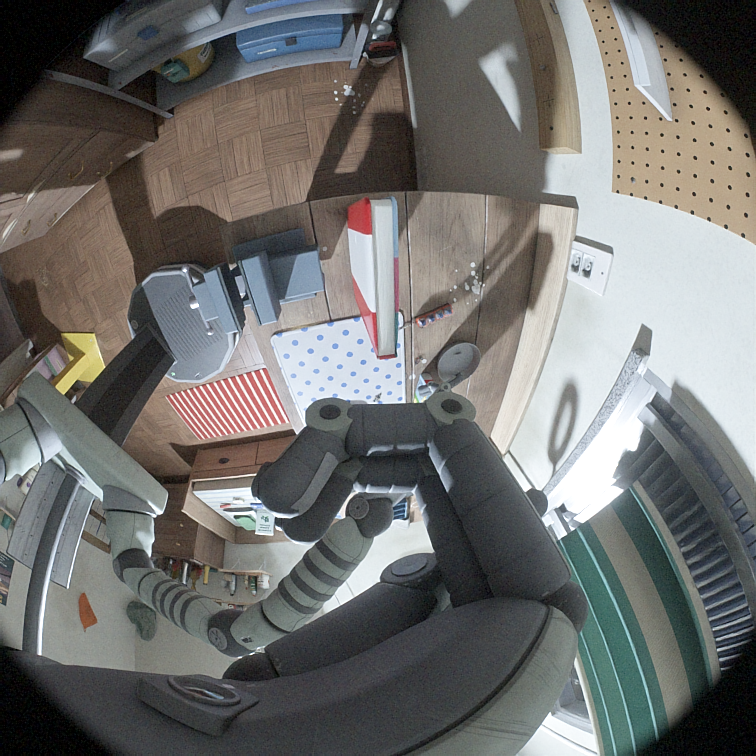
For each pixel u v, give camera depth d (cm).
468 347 53.9
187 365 106.2
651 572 13.4
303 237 33.5
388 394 58.3
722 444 10.0
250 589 147.6
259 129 66.3
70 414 28.6
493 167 44.2
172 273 78.2
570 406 43.7
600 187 21.4
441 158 64.6
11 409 13.9
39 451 20.0
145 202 69.3
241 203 87.6
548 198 33.5
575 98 13.6
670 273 15.9
